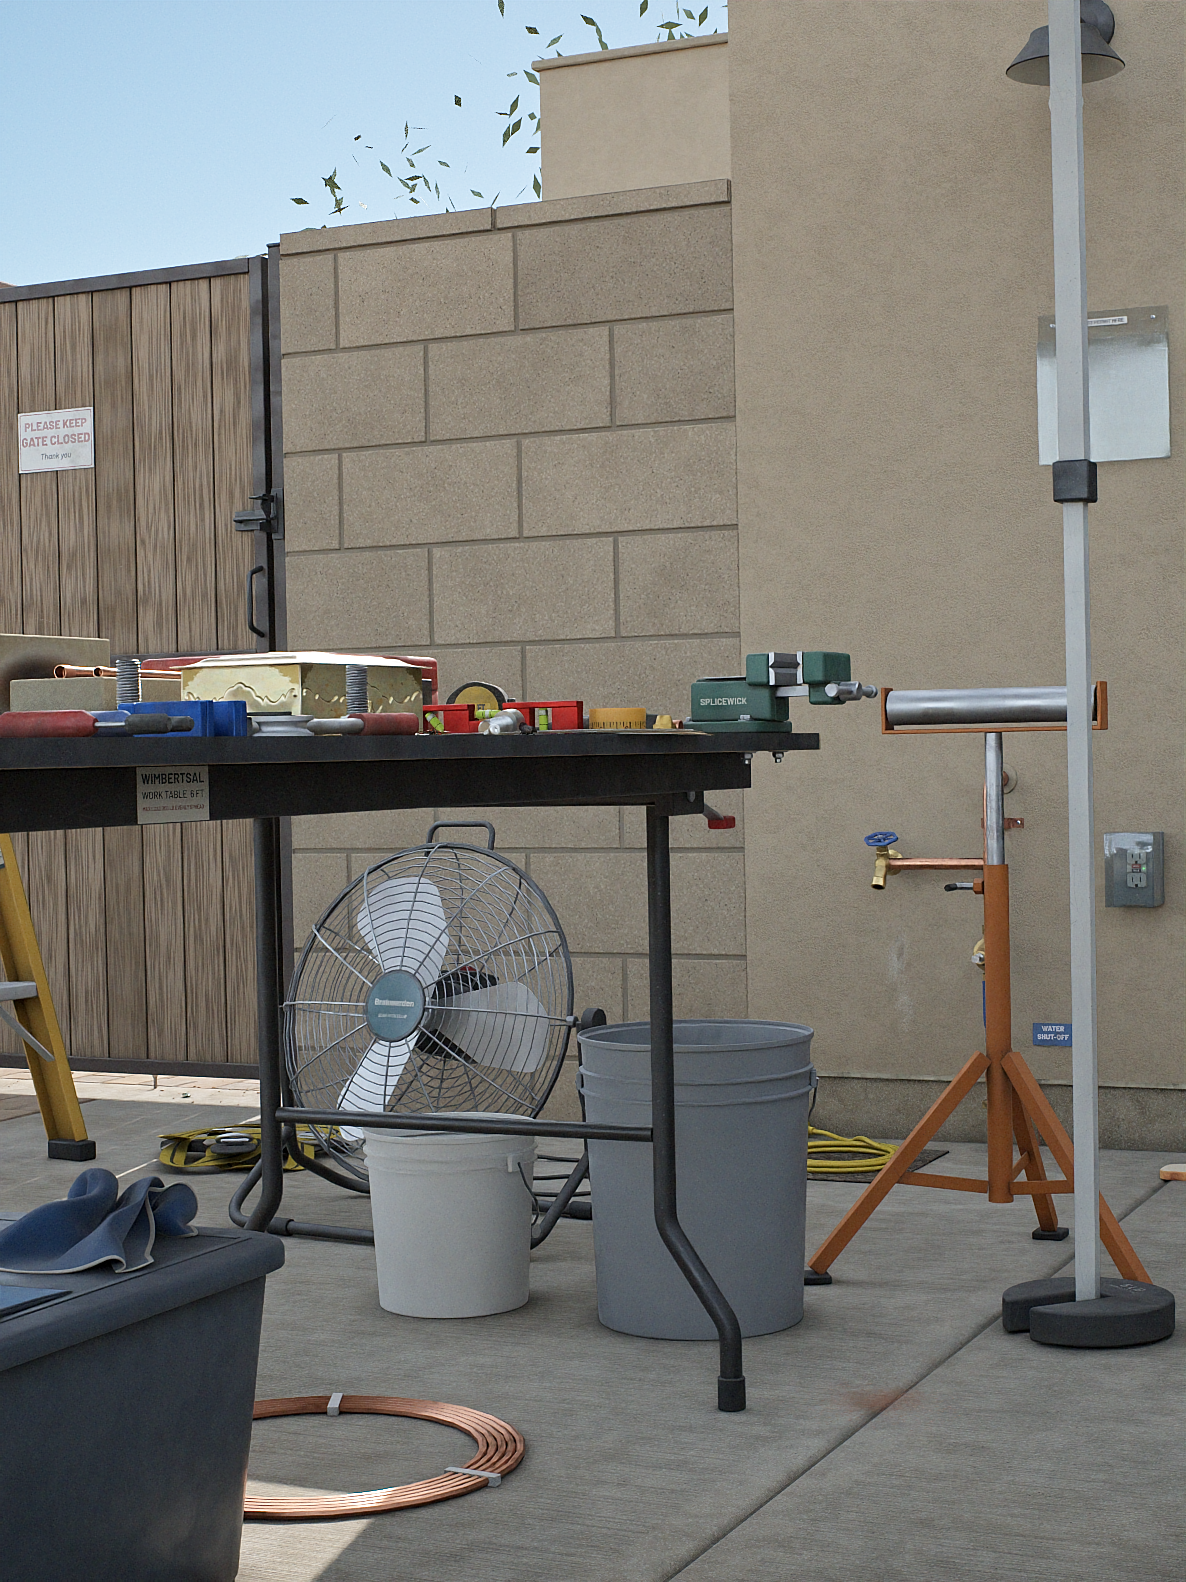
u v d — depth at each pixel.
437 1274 3.166
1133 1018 4.371
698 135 11.334
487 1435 2.591
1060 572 4.406
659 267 4.715
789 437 4.615
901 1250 3.542
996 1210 3.829
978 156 4.449
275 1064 2.940
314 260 5.034
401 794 2.086
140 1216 2.186
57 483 5.378
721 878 4.694
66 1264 2.056
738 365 4.654
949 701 3.359
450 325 4.907
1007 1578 2.131
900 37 4.504
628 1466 2.497
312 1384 2.850
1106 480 4.368
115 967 5.340
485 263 4.871
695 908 4.718
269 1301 3.292
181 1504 2.068
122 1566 1.995
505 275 4.853
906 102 4.503
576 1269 3.460
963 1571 2.153
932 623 4.508
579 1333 3.077
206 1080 5.587
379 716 2.135
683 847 4.726
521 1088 4.883
